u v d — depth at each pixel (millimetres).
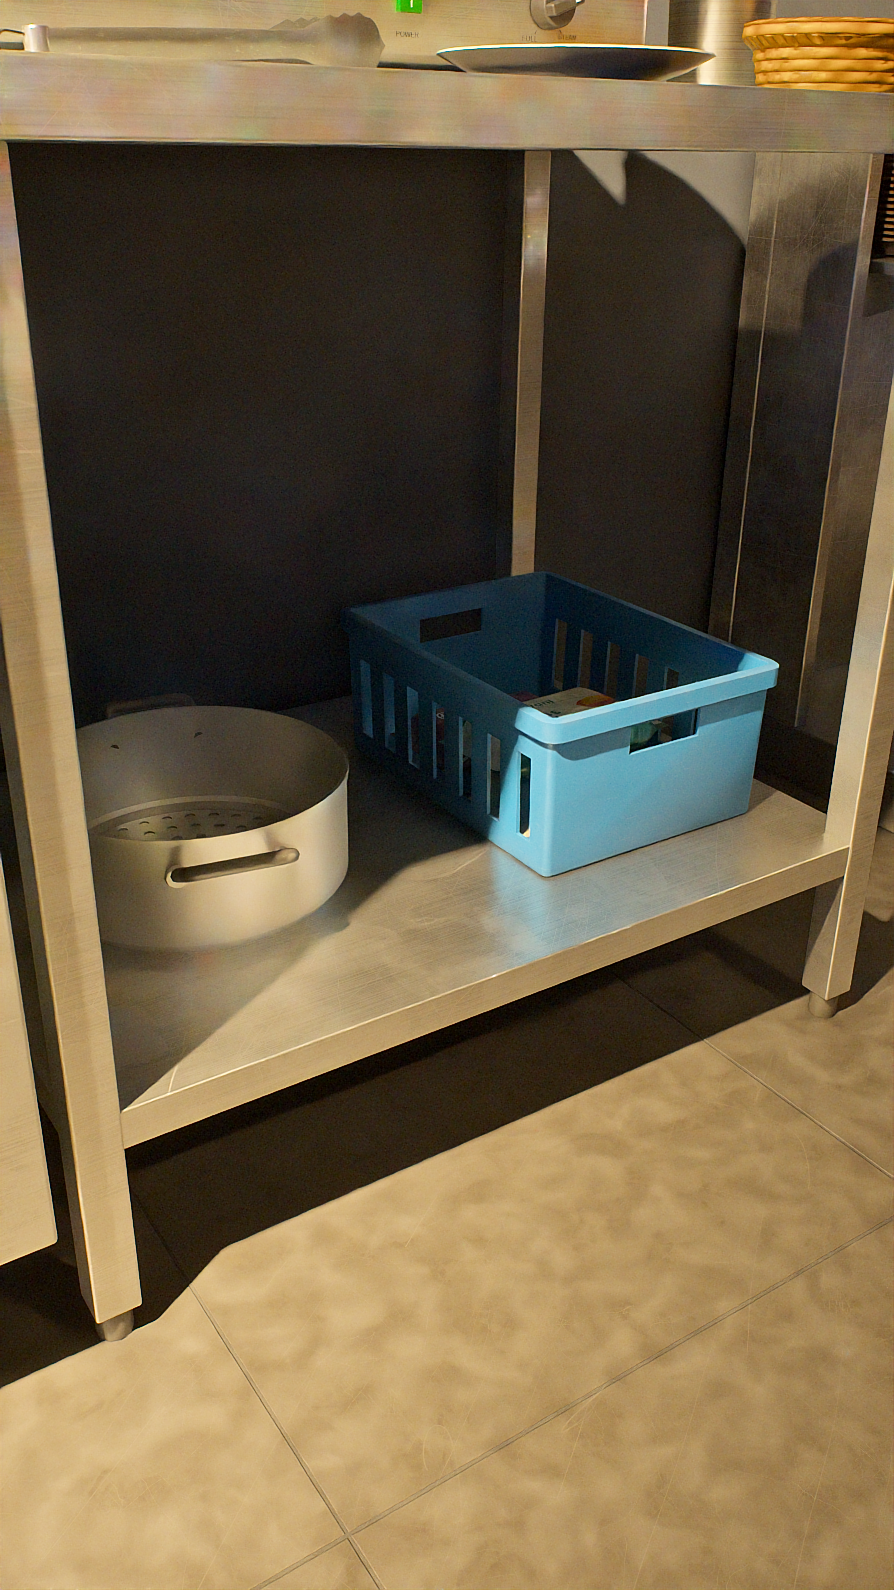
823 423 1812
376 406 1639
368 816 1415
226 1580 886
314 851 1193
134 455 1494
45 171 1337
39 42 734
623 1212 1198
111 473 1487
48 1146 1268
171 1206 1198
